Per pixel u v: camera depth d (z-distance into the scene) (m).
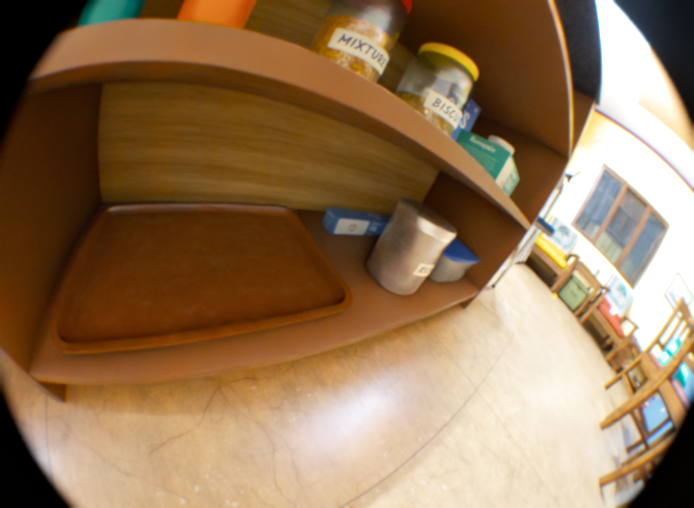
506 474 0.227
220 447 0.176
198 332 0.190
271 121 0.376
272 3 0.190
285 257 0.380
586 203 1.891
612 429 0.337
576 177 1.874
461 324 0.600
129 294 0.185
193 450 0.155
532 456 0.262
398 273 0.403
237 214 0.422
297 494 0.164
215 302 0.248
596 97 0.212
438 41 0.264
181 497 0.098
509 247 0.549
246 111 0.335
